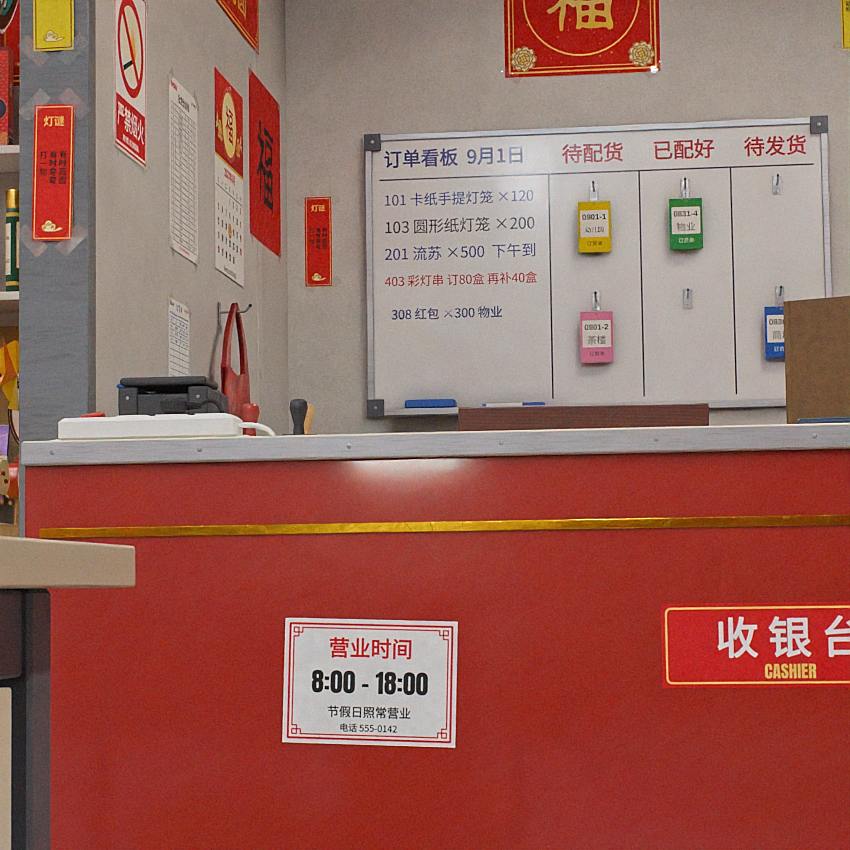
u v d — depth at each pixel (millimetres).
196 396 2834
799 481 2451
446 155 4547
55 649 2547
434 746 2479
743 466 2461
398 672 2491
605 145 4505
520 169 4524
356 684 2497
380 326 4535
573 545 2478
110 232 3113
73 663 2543
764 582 2447
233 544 2530
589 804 2451
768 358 4425
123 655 2536
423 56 4586
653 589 2462
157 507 2545
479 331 4507
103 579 1180
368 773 2487
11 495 3819
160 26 3459
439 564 2496
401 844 2475
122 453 2543
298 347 4568
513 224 4516
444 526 2496
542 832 2456
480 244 4522
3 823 1081
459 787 2472
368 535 2510
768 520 2449
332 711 2498
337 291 4567
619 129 4500
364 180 4580
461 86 4570
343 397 4547
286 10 4633
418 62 4586
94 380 2999
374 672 2495
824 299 2852
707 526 2457
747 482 2459
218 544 2532
